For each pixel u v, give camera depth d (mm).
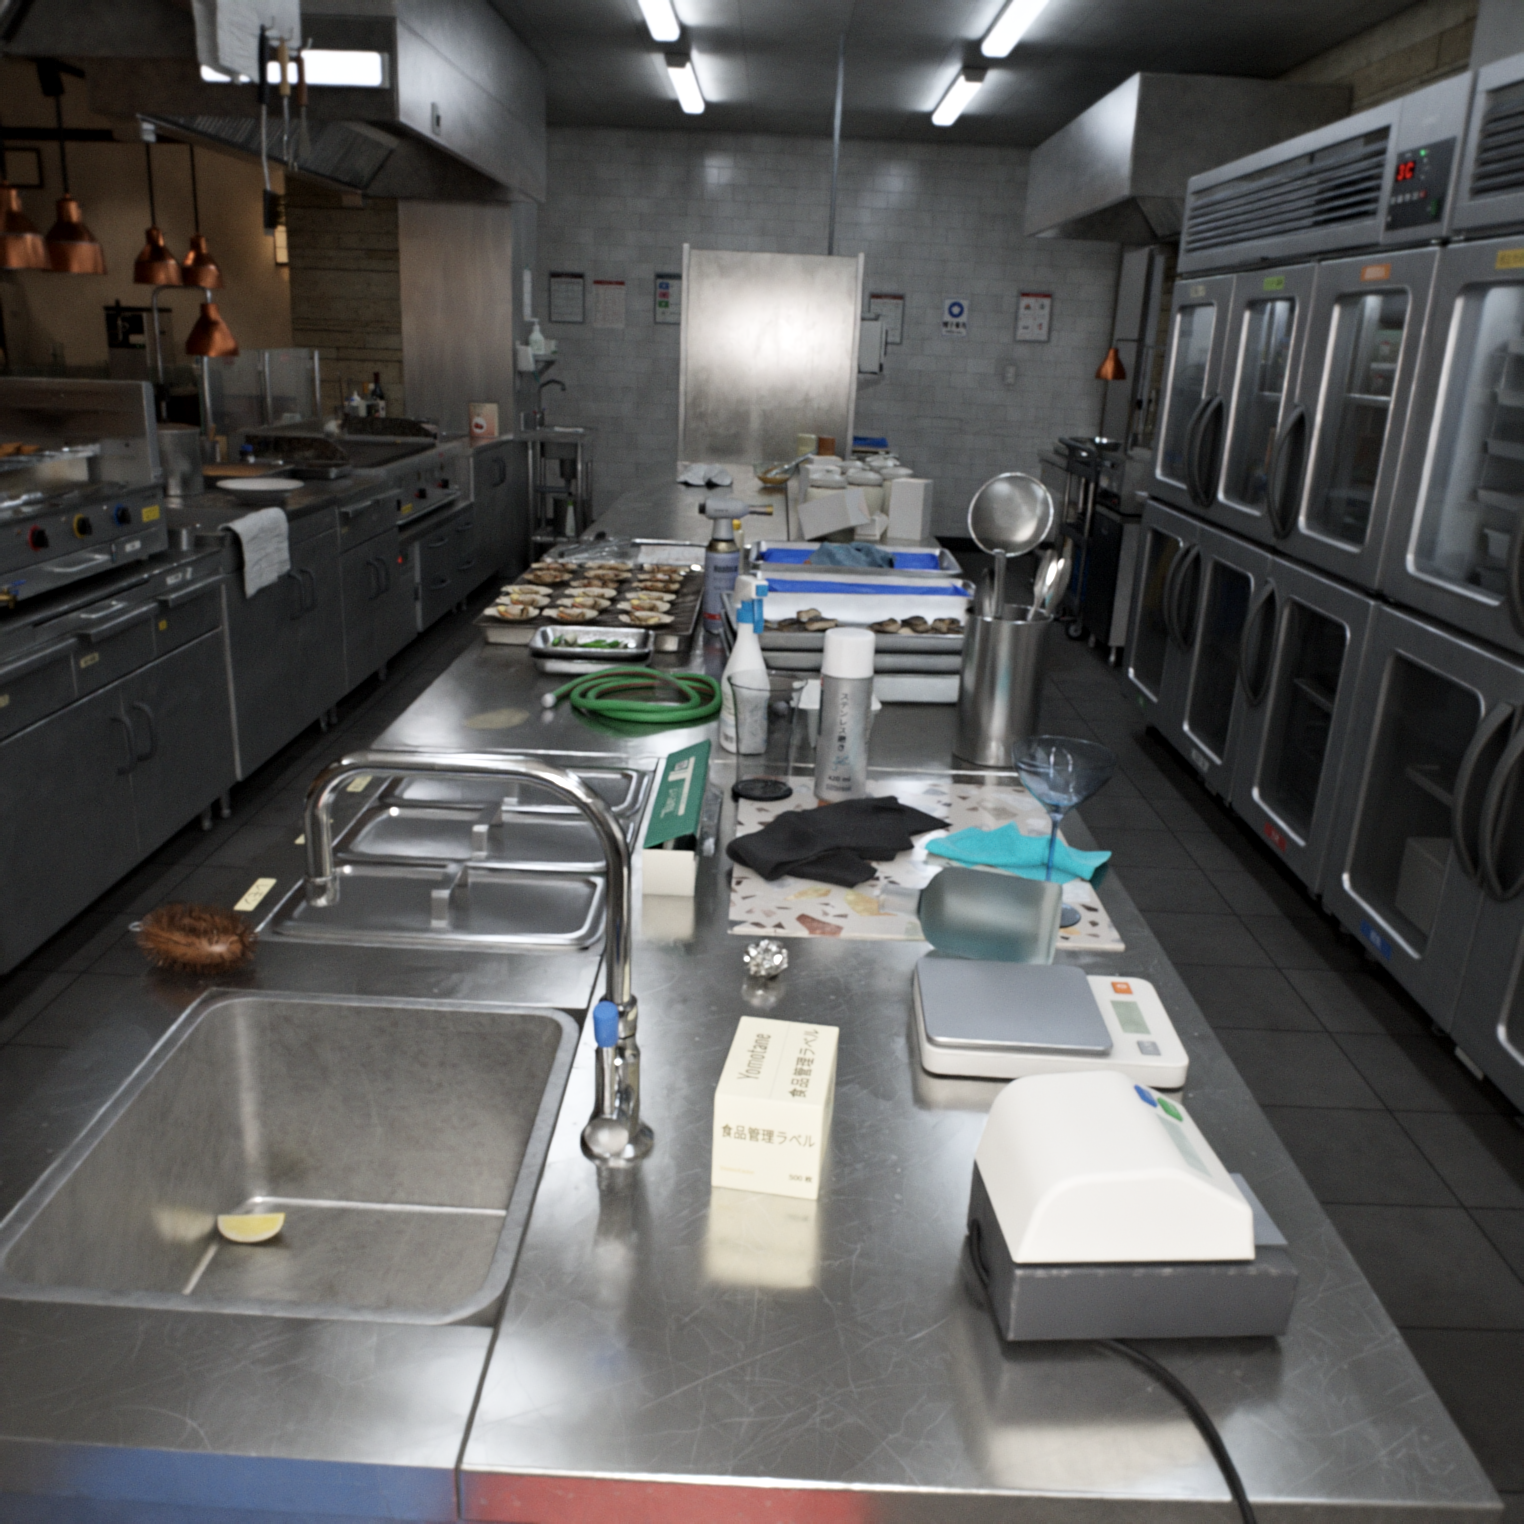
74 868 2740
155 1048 1032
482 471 6395
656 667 2279
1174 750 4706
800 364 5814
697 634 2543
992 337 8559
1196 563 4070
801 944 1264
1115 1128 770
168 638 3130
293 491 4360
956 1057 1041
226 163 8278
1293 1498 667
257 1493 672
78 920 3004
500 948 1228
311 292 6878
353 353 6980
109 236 8429
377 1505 674
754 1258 829
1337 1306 807
